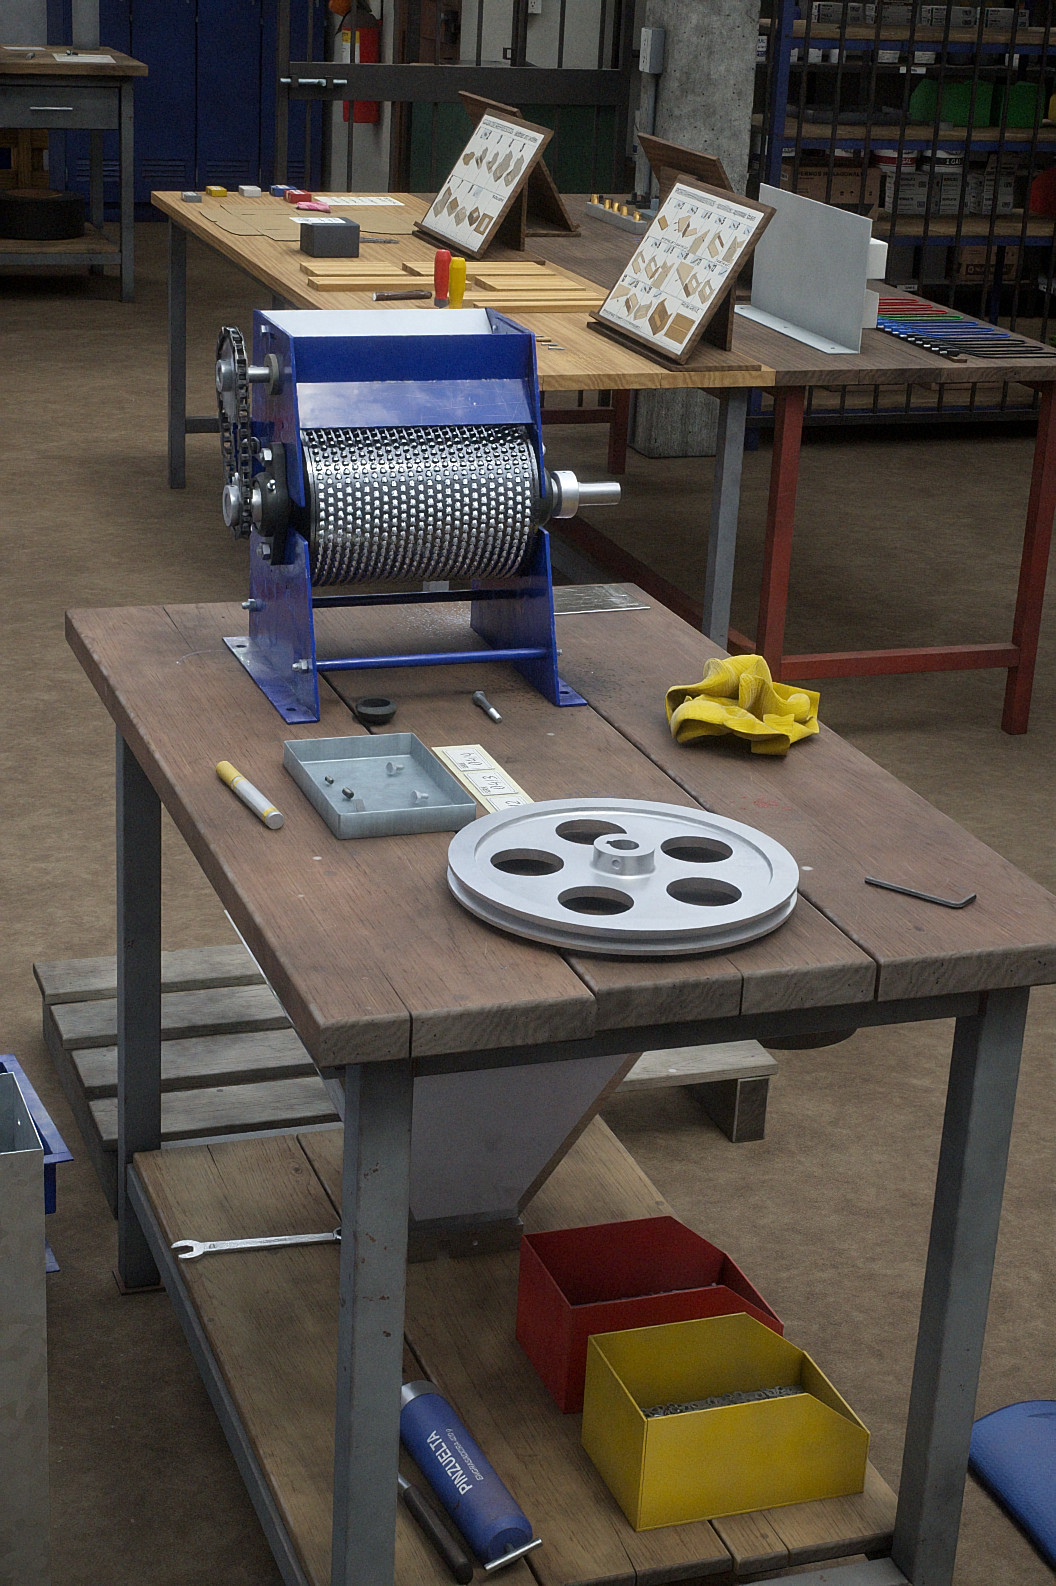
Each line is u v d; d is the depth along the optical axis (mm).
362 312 2750
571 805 2316
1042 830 4825
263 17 11321
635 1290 2766
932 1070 3845
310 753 2471
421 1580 2349
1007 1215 3444
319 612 2953
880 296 5717
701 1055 3580
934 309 5565
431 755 2444
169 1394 2954
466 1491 2393
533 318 5232
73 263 9460
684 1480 2428
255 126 11475
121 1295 3145
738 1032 2132
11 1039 3786
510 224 6036
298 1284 2814
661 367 4811
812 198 7691
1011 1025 2222
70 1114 3578
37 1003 3905
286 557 2656
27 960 4049
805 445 7855
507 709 2660
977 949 2135
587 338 5052
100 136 9923
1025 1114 3725
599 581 5588
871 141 7533
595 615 2999
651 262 5049
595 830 2347
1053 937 2167
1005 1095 2246
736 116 7290
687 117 7243
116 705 2652
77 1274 3187
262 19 11299
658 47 7235
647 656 2858
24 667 5433
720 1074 3548
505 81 7333
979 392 8054
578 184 8720
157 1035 3044
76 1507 2748
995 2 10241
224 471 2671
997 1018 2214
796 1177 3513
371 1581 2202
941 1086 3796
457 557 2669
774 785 2484
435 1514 2399
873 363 4957
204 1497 2776
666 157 5726
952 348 5070
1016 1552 2758
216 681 2698
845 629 6011
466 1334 2738
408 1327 2745
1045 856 4699
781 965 2084
